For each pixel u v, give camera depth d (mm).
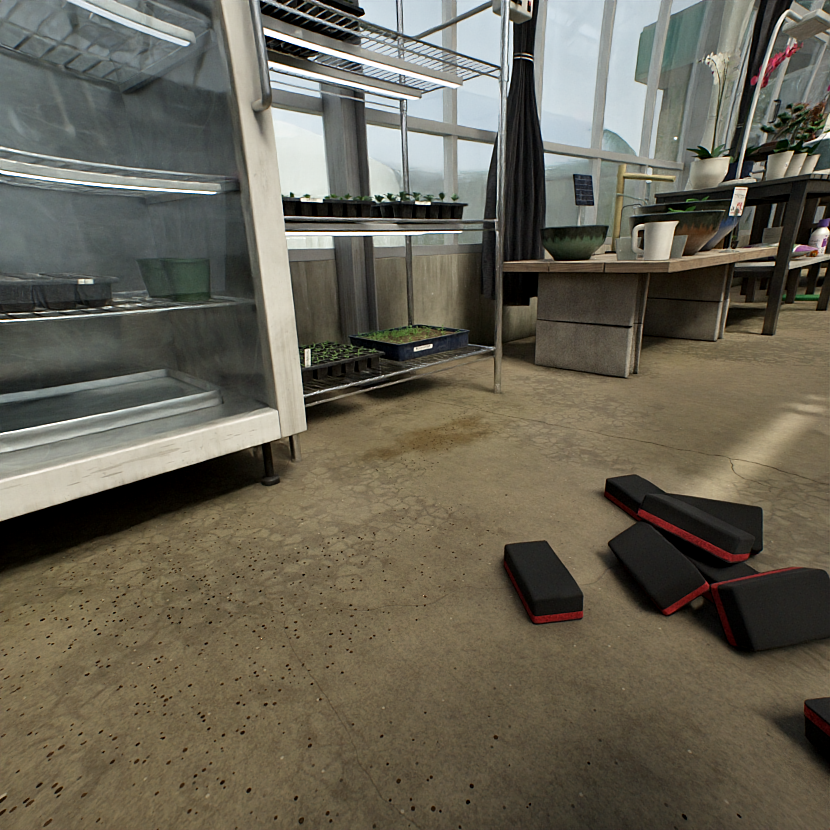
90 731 600
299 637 707
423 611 748
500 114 1557
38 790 557
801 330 2729
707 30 3568
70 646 719
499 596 775
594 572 825
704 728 574
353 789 517
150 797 530
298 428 1086
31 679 677
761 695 616
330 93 1633
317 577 832
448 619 731
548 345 2130
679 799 511
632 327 1890
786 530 935
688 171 3732
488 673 641
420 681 632
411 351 1607
